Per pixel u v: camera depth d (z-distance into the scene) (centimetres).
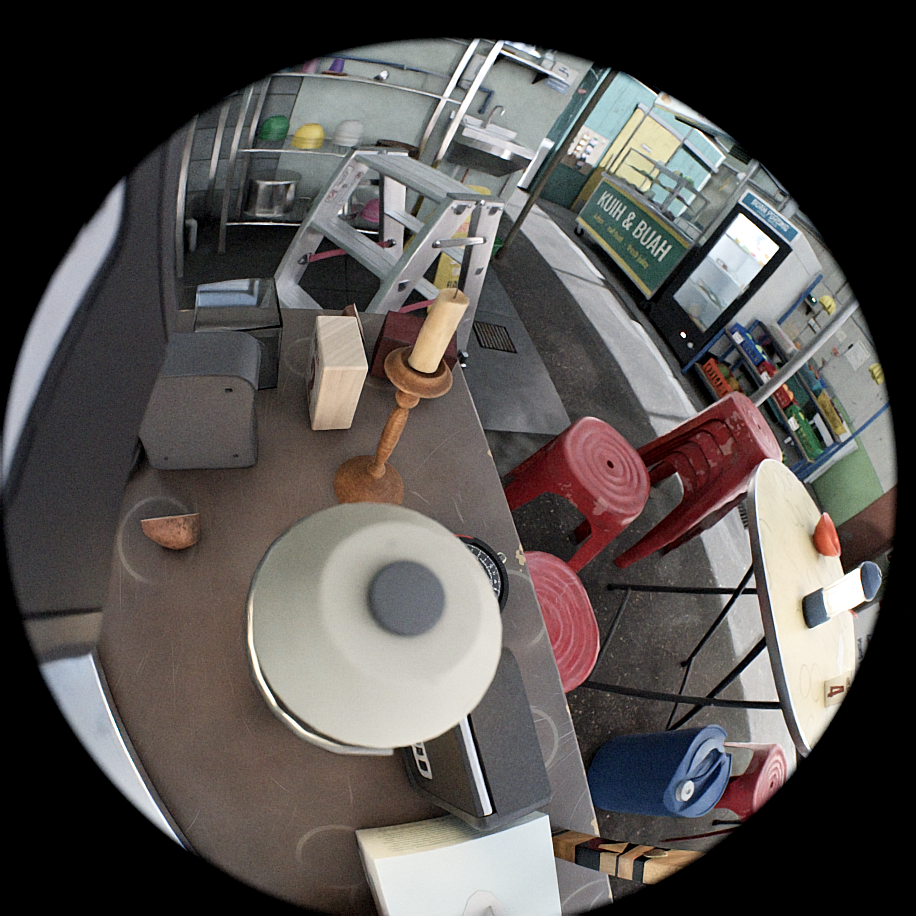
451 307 18.0
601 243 321.8
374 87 118.4
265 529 28.1
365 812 20.0
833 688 43.8
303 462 32.1
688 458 112.7
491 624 10.6
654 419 204.7
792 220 272.2
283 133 118.2
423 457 36.8
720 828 90.2
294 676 8.5
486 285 208.3
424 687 8.4
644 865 12.9
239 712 20.8
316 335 29.9
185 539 22.7
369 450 35.1
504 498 38.0
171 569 23.5
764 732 124.9
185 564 24.2
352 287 164.8
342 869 16.7
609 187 294.4
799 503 76.1
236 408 22.9
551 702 29.1
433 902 13.1
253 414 24.0
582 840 19.4
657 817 89.8
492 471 39.0
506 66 113.4
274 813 17.7
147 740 16.6
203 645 22.1
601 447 96.4
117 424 6.2
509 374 170.7
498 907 13.5
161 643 20.7
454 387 43.1
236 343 21.1
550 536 134.5
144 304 5.7
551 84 123.8
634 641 125.3
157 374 8.2
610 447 98.0
